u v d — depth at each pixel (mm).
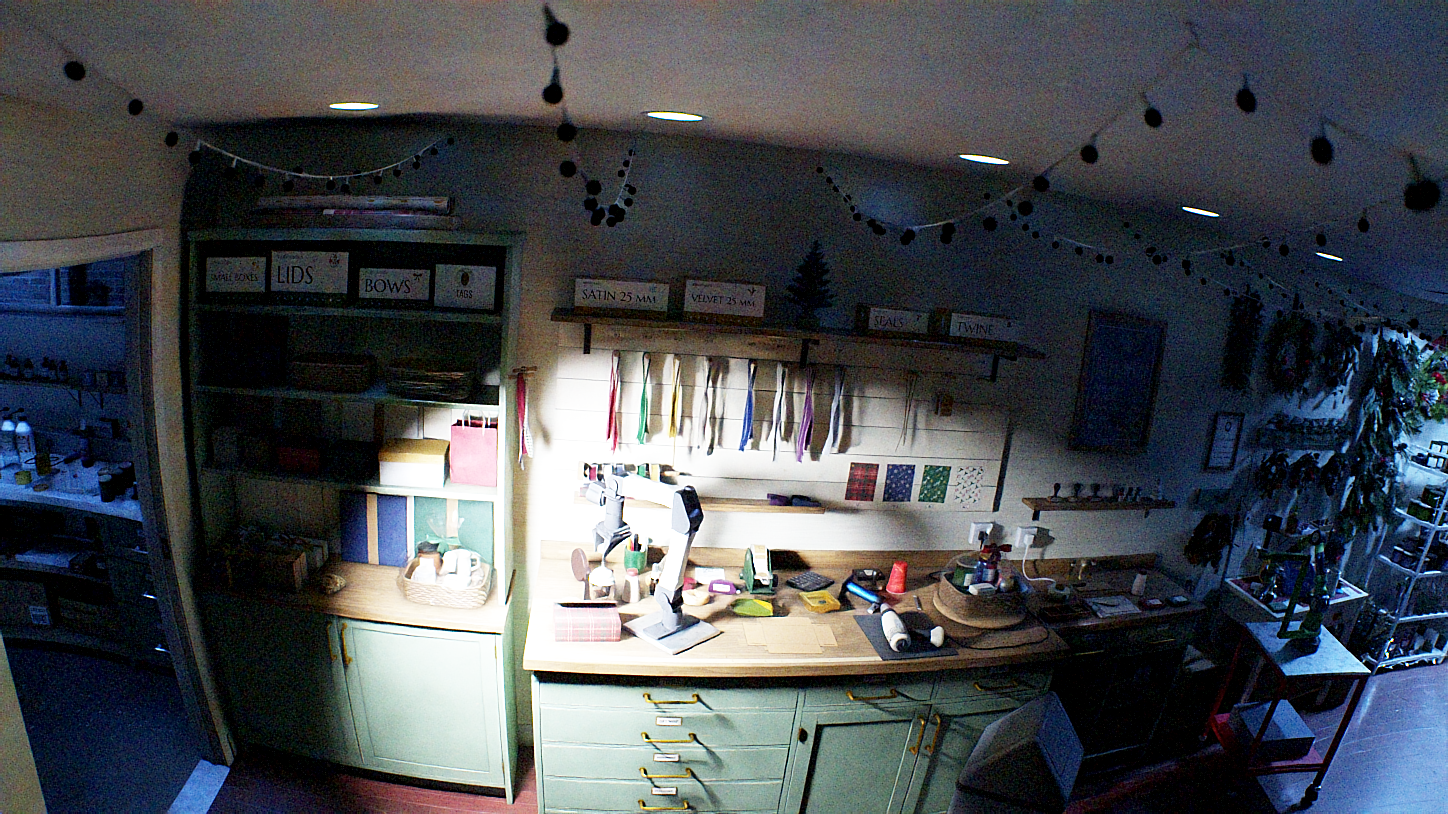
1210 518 3365
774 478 3009
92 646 2734
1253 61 658
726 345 2873
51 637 2699
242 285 2333
